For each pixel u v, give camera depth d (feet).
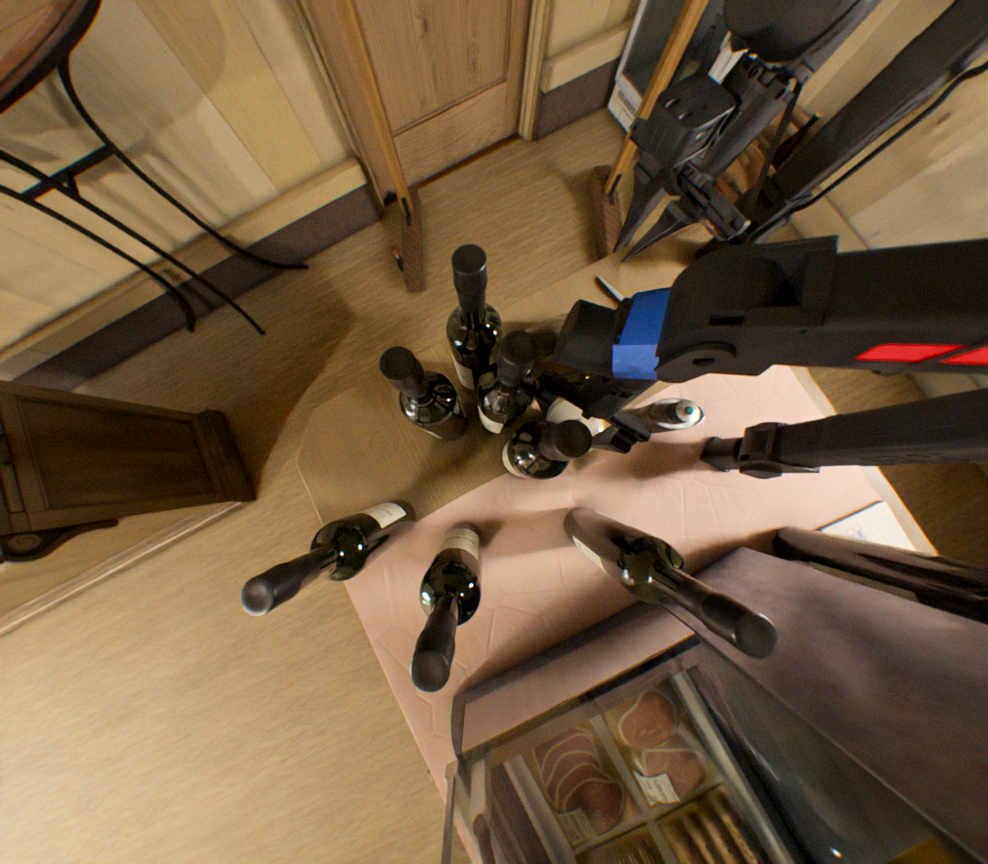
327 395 4.176
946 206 2.893
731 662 0.931
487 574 1.500
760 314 0.437
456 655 1.463
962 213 2.831
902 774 0.554
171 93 2.443
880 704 0.660
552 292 1.658
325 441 1.642
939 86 0.790
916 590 0.927
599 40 3.532
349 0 2.054
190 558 4.030
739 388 1.526
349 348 4.239
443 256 4.315
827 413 1.484
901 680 0.680
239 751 3.685
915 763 0.558
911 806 0.520
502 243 4.279
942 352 0.385
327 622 3.808
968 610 0.823
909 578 0.944
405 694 1.456
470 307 0.784
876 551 1.056
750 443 1.164
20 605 3.498
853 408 3.690
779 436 1.048
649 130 0.626
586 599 1.455
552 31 3.315
